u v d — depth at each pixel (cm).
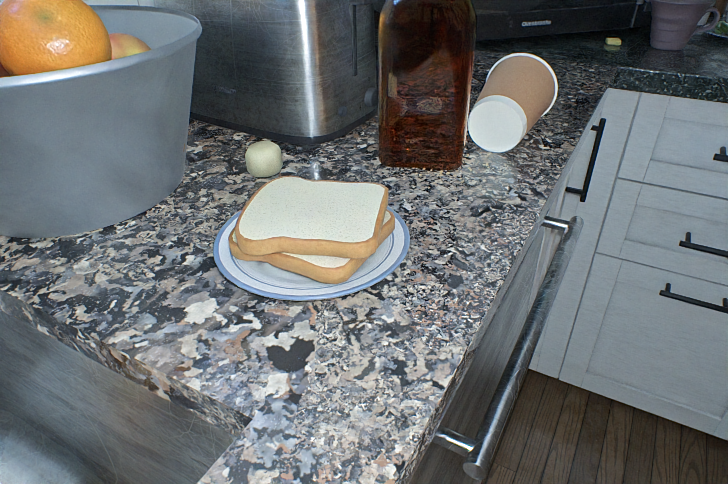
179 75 45.4
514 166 56.9
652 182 99.1
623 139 97.9
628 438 132.4
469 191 52.3
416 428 29.2
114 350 35.0
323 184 45.4
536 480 123.3
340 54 58.1
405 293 39.1
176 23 54.6
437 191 52.4
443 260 42.5
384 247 42.3
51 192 42.3
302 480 26.7
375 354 33.9
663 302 111.0
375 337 35.2
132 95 41.0
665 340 115.2
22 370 48.4
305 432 29.1
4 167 39.5
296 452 28.0
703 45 99.8
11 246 45.1
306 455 27.9
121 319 37.1
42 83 35.6
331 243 37.8
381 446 28.3
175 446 38.6
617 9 103.7
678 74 85.1
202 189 53.4
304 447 28.3
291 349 34.4
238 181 54.8
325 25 54.9
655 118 93.4
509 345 88.6
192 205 50.7
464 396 61.1
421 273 41.1
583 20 102.9
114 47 52.1
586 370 130.0
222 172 56.6
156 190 49.4
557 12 100.5
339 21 56.4
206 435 34.9
